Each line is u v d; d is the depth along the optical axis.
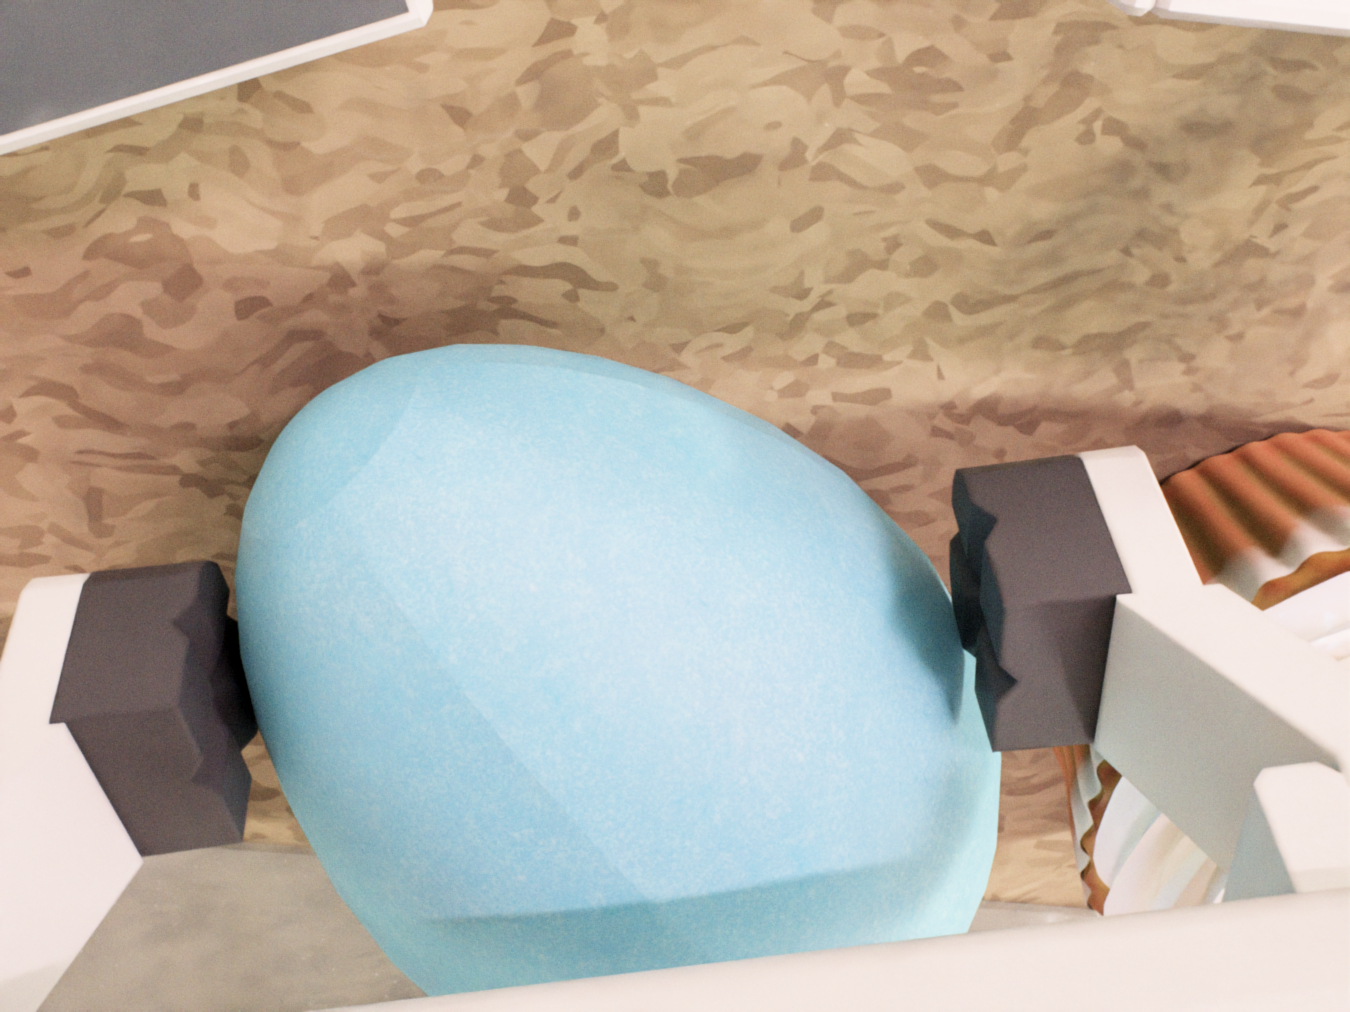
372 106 0.142
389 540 0.117
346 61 0.139
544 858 0.117
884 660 0.126
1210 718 0.113
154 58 0.109
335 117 0.142
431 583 0.115
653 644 0.116
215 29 0.108
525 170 0.147
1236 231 0.164
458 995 0.090
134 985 0.193
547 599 0.115
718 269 0.156
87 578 0.128
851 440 0.169
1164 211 0.161
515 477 0.118
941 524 0.177
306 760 0.123
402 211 0.147
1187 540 0.169
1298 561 0.154
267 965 0.195
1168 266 0.165
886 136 0.152
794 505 0.127
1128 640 0.117
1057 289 0.164
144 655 0.121
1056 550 0.120
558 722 0.115
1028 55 0.150
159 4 0.107
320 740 0.121
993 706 0.125
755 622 0.120
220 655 0.133
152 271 0.146
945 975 0.087
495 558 0.116
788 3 0.143
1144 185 0.159
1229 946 0.087
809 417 0.167
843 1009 0.086
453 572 0.115
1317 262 0.168
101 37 0.107
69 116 0.110
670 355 0.160
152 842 0.128
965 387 0.168
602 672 0.115
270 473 0.125
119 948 0.190
